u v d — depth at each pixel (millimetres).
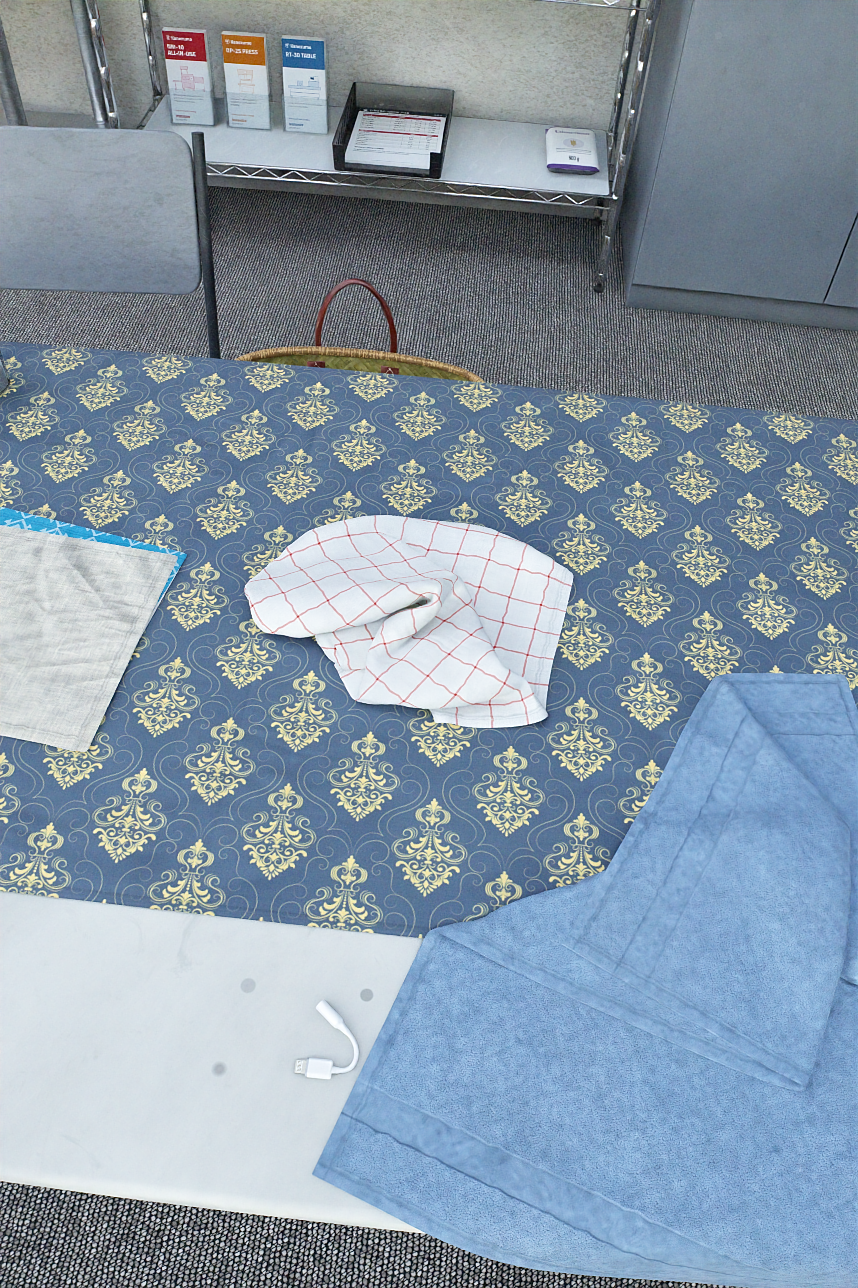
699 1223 554
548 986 634
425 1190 560
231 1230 1175
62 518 872
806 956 641
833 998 638
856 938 656
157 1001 621
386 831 700
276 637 801
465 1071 602
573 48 2337
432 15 2307
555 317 2368
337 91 2468
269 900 664
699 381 2241
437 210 2652
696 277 2276
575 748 750
